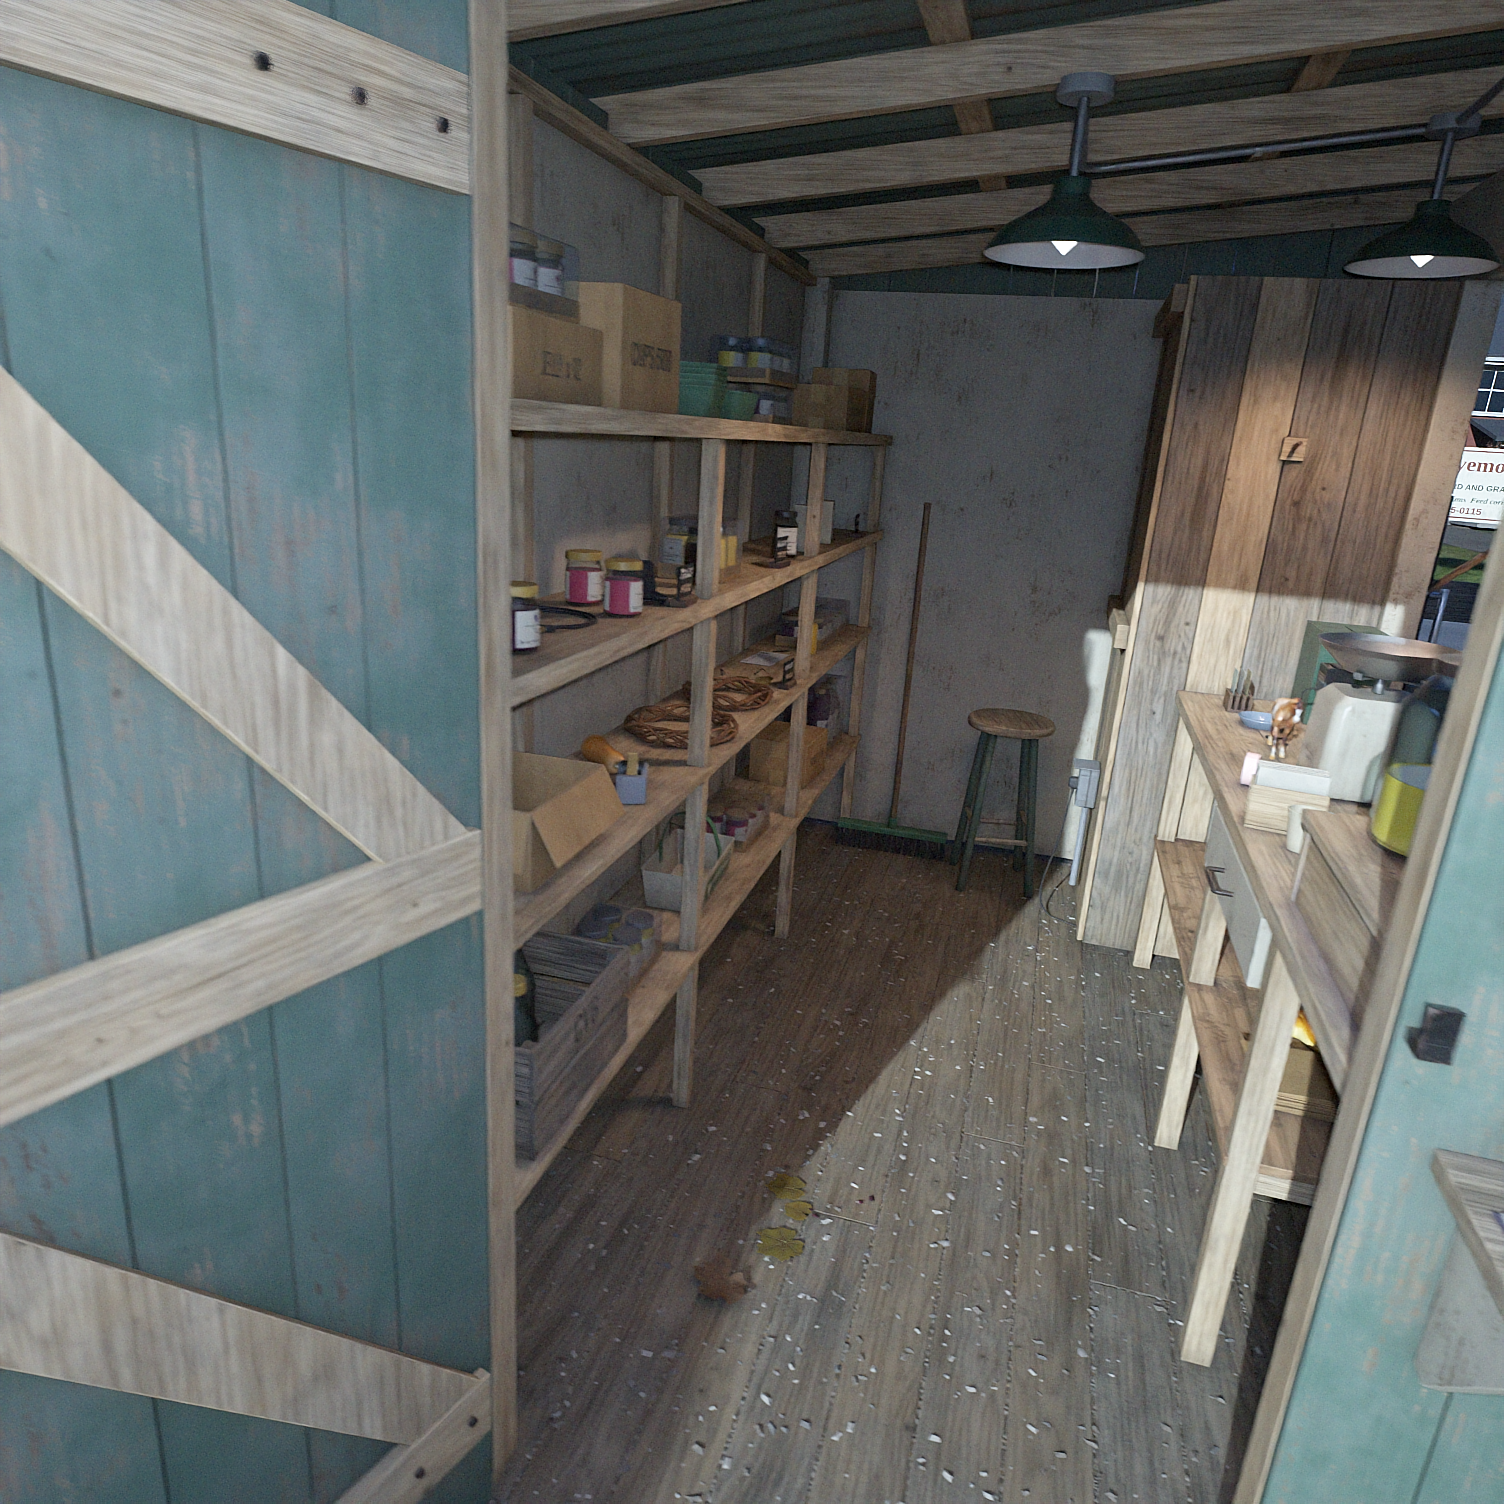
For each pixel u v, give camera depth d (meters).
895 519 3.968
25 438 0.734
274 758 0.955
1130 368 3.609
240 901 0.978
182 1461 1.058
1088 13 1.895
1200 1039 2.126
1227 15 1.810
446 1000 1.242
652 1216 2.162
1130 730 3.207
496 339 1.145
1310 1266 1.165
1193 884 2.903
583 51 1.992
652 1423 1.714
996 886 3.902
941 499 3.902
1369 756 2.125
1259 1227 2.244
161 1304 0.976
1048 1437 1.734
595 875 1.719
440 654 1.121
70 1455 0.950
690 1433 1.701
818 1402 1.771
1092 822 3.508
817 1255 2.088
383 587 1.040
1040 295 3.632
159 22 0.748
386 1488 1.305
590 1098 1.845
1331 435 2.848
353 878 1.059
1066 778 4.055
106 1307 0.929
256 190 0.853
